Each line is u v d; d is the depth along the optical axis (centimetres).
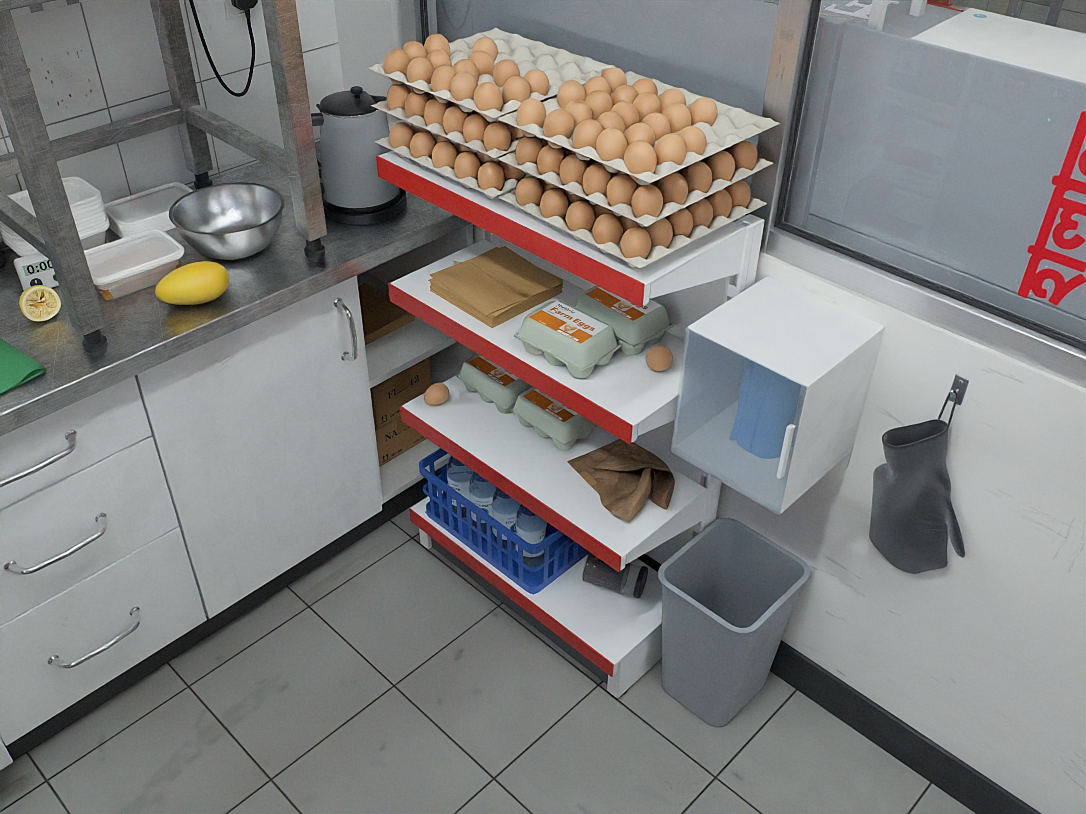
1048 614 156.7
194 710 202.5
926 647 178.0
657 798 188.2
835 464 166.8
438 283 187.3
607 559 180.0
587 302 175.3
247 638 216.9
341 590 227.9
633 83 164.4
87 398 164.2
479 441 201.7
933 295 147.7
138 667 206.1
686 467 195.7
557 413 197.7
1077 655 156.2
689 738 198.4
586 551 217.1
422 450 248.5
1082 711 160.2
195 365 177.0
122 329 168.2
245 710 202.6
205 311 172.8
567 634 202.3
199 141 200.6
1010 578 158.8
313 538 220.4
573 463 196.5
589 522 183.8
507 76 159.5
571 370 166.9
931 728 186.0
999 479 152.2
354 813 185.3
